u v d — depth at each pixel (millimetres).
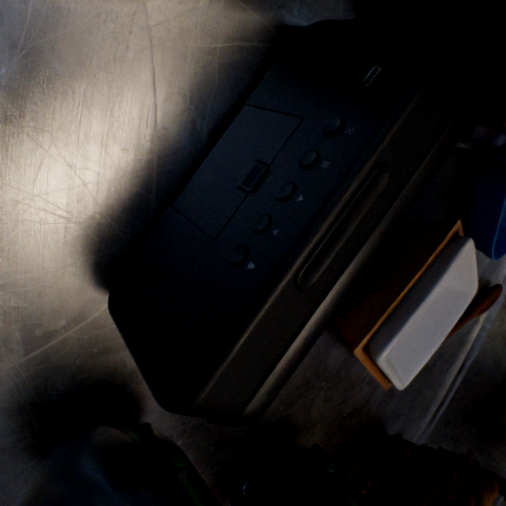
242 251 117
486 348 549
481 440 543
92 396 181
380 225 120
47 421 171
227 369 107
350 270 121
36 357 155
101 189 143
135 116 139
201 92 150
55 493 134
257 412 124
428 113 112
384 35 124
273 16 153
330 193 107
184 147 156
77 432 162
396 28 121
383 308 251
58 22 110
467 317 448
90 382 177
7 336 143
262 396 121
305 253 106
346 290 124
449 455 409
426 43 110
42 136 123
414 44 113
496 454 525
